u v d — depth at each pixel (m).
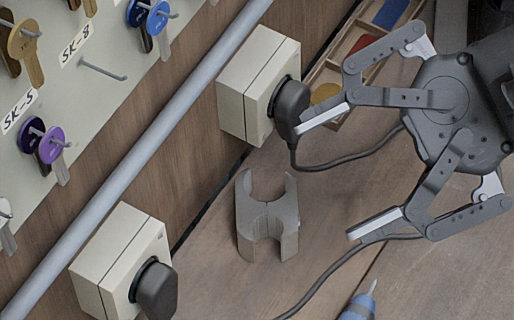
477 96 0.812
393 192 1.142
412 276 1.095
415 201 0.812
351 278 1.096
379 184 1.147
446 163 0.807
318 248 1.113
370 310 1.041
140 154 0.923
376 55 0.811
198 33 0.953
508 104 0.783
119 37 0.839
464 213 0.812
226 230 1.125
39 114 0.790
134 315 0.981
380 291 1.088
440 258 1.104
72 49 0.789
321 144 1.173
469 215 0.812
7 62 0.714
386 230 0.818
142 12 0.839
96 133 0.872
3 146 0.768
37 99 0.779
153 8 0.820
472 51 0.806
